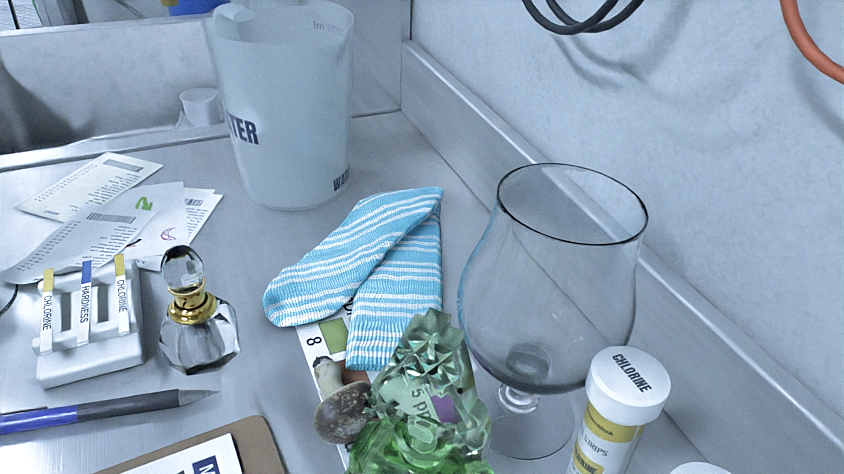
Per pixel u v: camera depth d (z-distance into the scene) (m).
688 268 0.347
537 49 0.440
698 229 0.334
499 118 0.502
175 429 0.348
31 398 0.362
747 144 0.293
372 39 0.733
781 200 0.282
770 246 0.293
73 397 0.364
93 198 0.527
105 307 0.408
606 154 0.394
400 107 0.699
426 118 0.622
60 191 0.534
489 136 0.502
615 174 0.389
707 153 0.317
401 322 0.409
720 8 0.291
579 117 0.412
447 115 0.572
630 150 0.371
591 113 0.399
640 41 0.344
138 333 0.391
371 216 0.493
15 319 0.412
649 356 0.271
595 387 0.262
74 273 0.434
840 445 0.263
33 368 0.380
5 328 0.406
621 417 0.257
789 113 0.269
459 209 0.536
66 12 1.538
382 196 0.511
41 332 0.373
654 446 0.350
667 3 0.320
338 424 0.326
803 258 0.278
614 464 0.283
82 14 1.725
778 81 0.271
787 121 0.271
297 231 0.502
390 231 0.472
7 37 0.833
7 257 0.463
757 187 0.293
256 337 0.407
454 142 0.570
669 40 0.324
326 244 0.477
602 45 0.374
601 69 0.380
